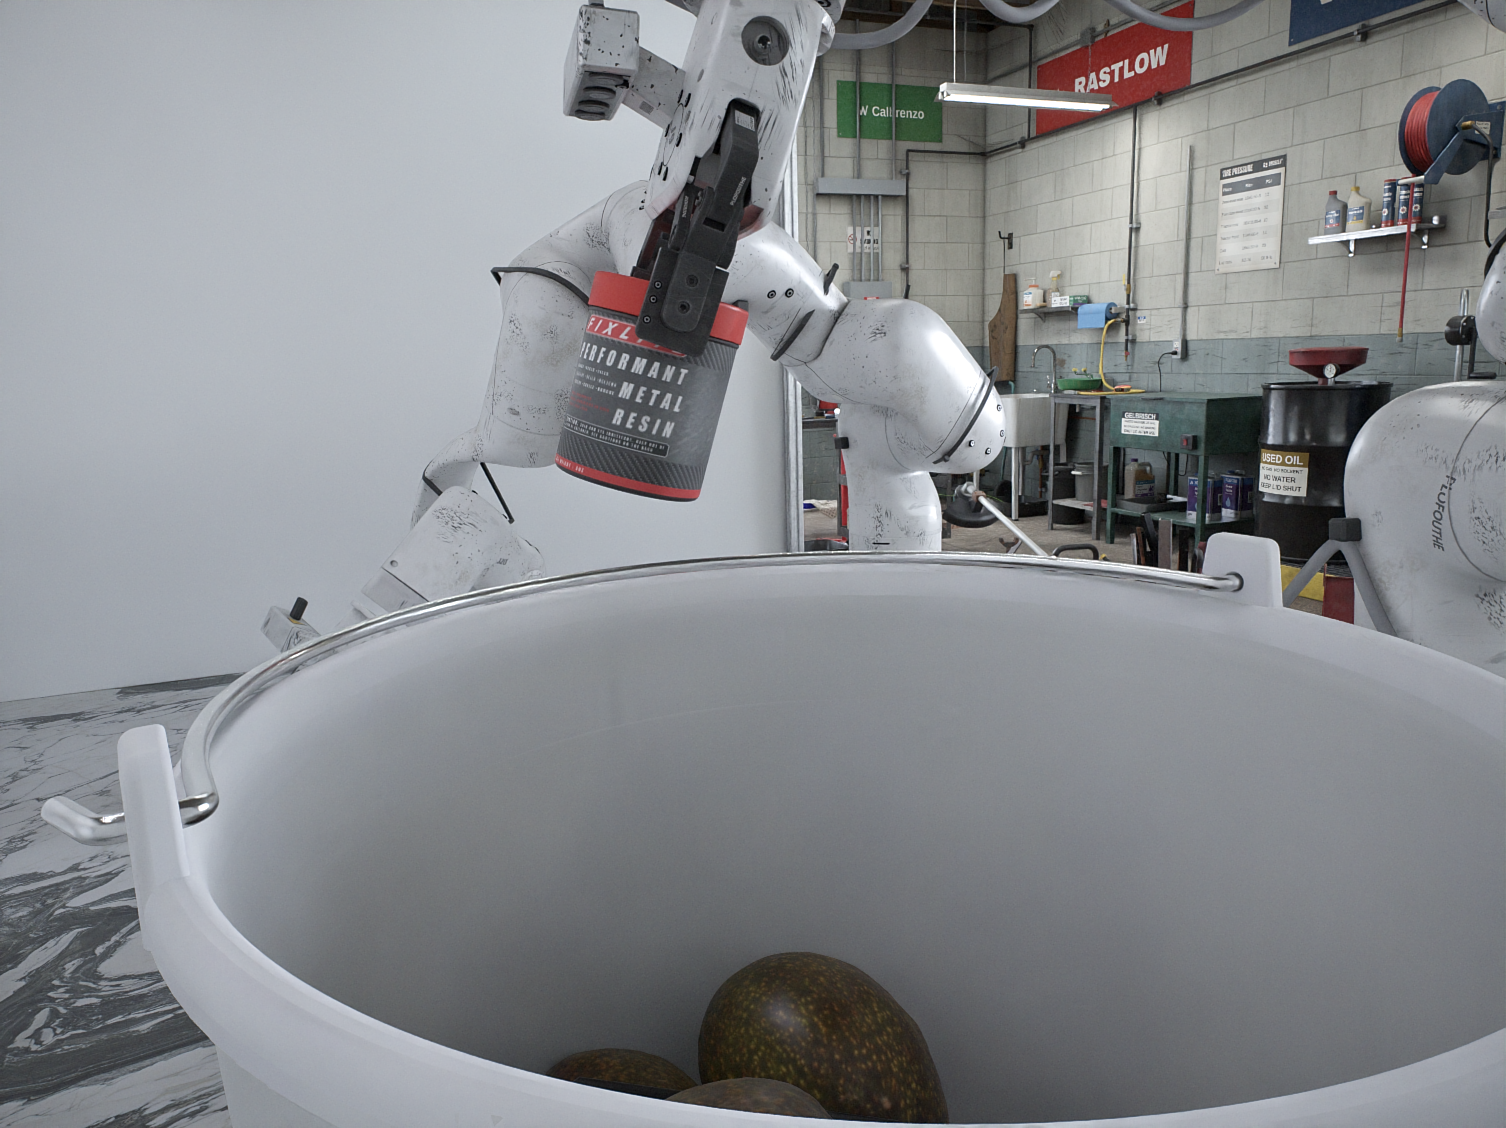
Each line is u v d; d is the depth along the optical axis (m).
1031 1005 0.396
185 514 1.229
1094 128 7.083
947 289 8.328
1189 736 0.346
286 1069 0.131
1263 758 0.323
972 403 0.955
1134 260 6.848
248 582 1.266
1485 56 4.698
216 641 1.263
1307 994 0.310
